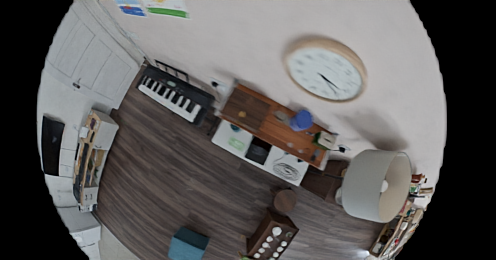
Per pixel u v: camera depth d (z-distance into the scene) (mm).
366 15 188
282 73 587
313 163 795
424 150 305
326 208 1700
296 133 832
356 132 651
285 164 1114
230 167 1855
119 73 1793
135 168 1846
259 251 1242
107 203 1696
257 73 691
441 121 126
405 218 1024
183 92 1180
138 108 2036
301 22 319
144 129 1966
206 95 1171
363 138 654
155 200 1753
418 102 226
